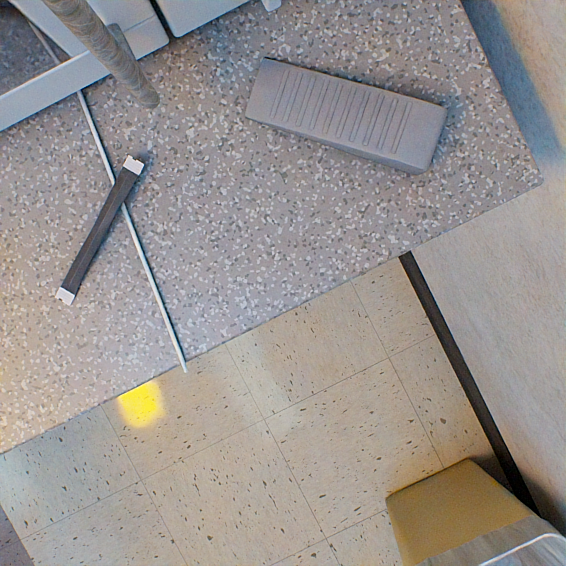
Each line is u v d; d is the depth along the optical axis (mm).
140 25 356
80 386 433
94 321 430
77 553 1386
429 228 425
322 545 1385
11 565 1388
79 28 229
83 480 1373
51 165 421
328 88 402
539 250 624
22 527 1381
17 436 436
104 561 1387
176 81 417
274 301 429
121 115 419
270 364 1353
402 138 392
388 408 1361
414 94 418
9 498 1376
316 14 414
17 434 436
